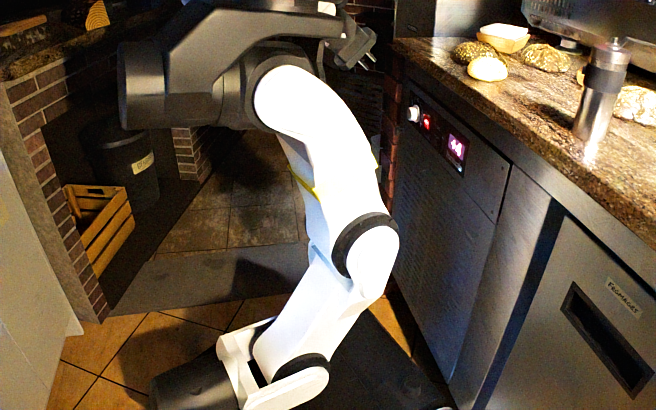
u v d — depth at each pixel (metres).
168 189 2.052
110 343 1.316
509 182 0.684
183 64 0.477
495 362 0.804
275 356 0.899
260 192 2.085
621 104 0.611
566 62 0.835
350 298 0.814
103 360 1.258
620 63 0.471
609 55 0.471
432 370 1.252
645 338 0.433
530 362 0.666
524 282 0.679
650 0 0.659
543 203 0.603
